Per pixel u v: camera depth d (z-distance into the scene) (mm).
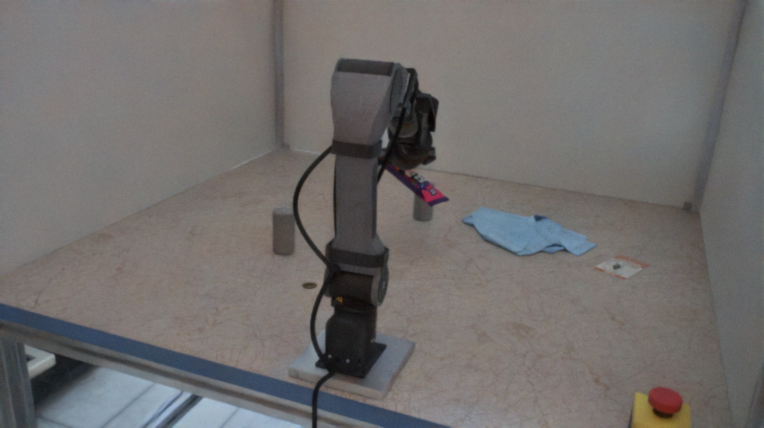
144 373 1111
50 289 1226
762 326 870
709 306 1274
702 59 1673
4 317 1180
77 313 1150
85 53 1371
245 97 1955
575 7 1740
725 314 1143
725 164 1450
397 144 1276
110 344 1104
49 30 1279
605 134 1811
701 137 1729
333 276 976
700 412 966
